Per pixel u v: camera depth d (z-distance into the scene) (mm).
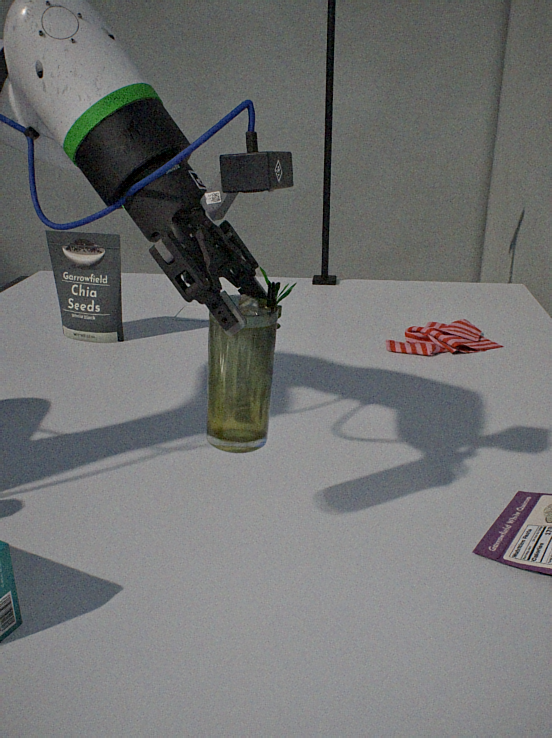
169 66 2472
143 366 1249
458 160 2500
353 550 746
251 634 631
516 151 2148
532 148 1967
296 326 1460
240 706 557
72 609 662
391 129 2482
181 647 616
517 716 548
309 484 872
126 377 1201
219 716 548
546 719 545
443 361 1269
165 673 589
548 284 1774
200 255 641
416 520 798
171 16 2410
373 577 705
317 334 1412
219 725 540
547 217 1802
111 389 1152
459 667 594
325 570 715
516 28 2201
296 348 1335
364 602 670
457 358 1283
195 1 2385
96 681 581
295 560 731
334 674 588
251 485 870
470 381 1181
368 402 1102
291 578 704
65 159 763
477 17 2324
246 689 573
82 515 809
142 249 2734
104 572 713
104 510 819
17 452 951
